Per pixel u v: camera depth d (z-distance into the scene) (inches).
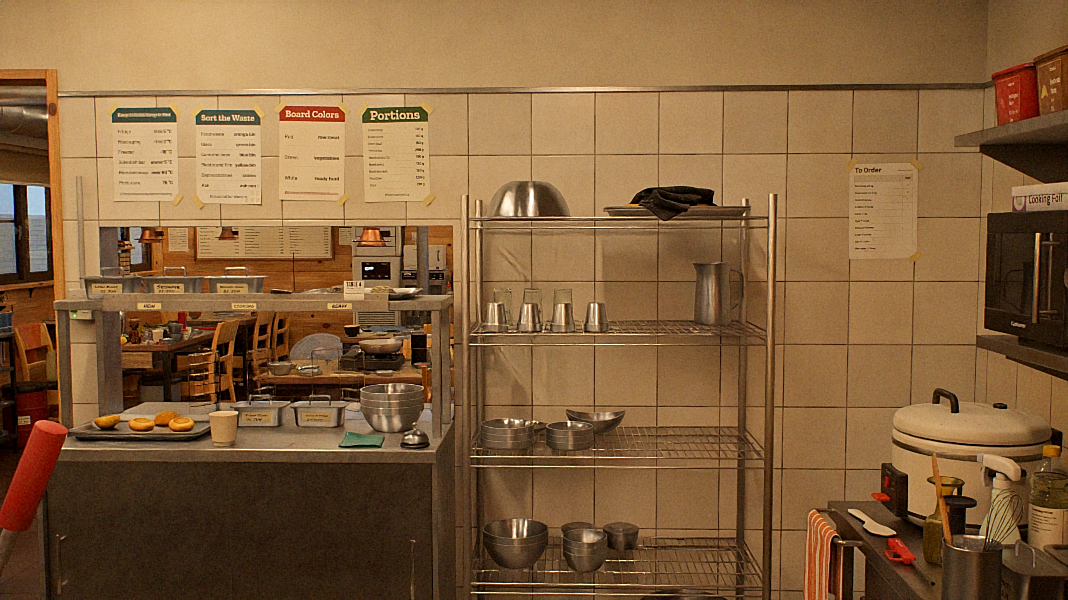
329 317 408.55
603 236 121.61
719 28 119.43
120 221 123.93
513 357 123.17
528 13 120.22
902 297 120.67
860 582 123.47
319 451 107.33
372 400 114.84
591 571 110.56
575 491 124.10
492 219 108.79
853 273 120.70
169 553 110.18
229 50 122.03
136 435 111.28
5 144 293.90
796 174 120.10
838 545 92.14
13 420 269.91
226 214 123.32
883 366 121.38
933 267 120.25
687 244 121.26
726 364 122.15
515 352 123.11
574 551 109.76
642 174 120.86
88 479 109.93
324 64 121.68
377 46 121.26
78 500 110.15
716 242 121.10
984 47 118.32
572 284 122.20
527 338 122.92
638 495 123.81
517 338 122.97
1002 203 113.56
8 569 178.04
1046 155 95.38
